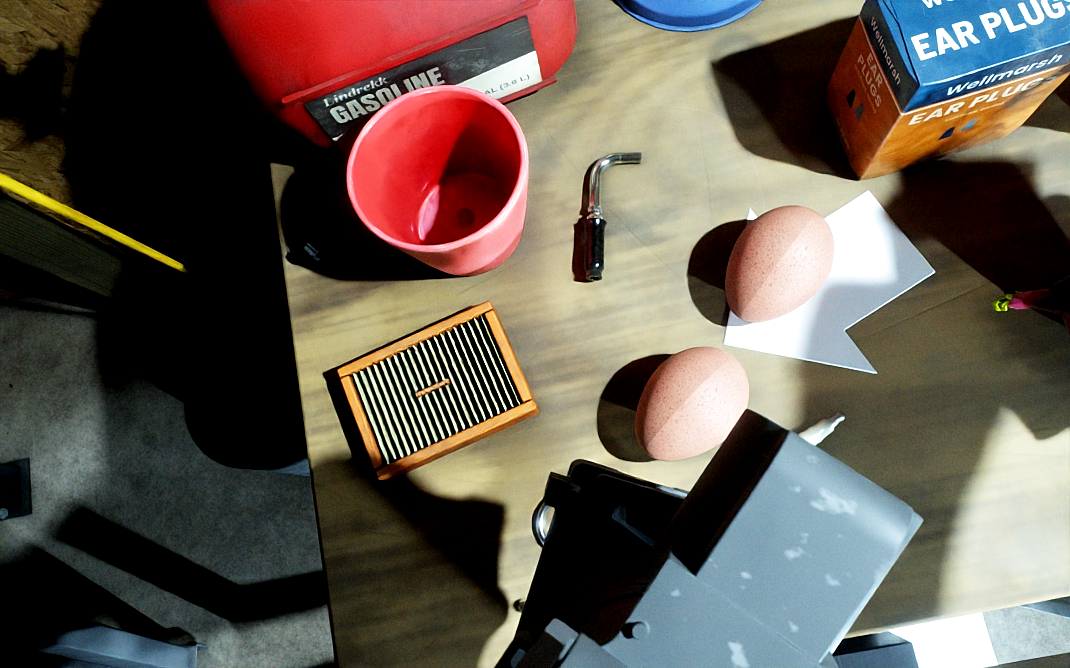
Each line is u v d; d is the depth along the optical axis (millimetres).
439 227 548
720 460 227
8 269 1457
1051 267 498
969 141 503
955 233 510
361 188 475
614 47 569
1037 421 479
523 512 507
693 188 539
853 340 504
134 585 1429
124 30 718
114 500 1468
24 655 1057
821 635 188
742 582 193
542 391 522
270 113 492
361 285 555
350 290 555
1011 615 1238
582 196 548
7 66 732
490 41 480
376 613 506
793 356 505
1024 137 517
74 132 849
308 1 427
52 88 774
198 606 1406
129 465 1479
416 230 547
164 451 1476
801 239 462
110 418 1505
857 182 525
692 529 220
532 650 177
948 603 465
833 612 188
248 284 1358
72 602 1437
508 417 499
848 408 495
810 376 502
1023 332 491
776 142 538
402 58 467
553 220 547
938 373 493
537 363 527
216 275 1294
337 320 552
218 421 1289
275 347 1314
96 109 819
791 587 190
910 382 494
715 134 545
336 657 503
